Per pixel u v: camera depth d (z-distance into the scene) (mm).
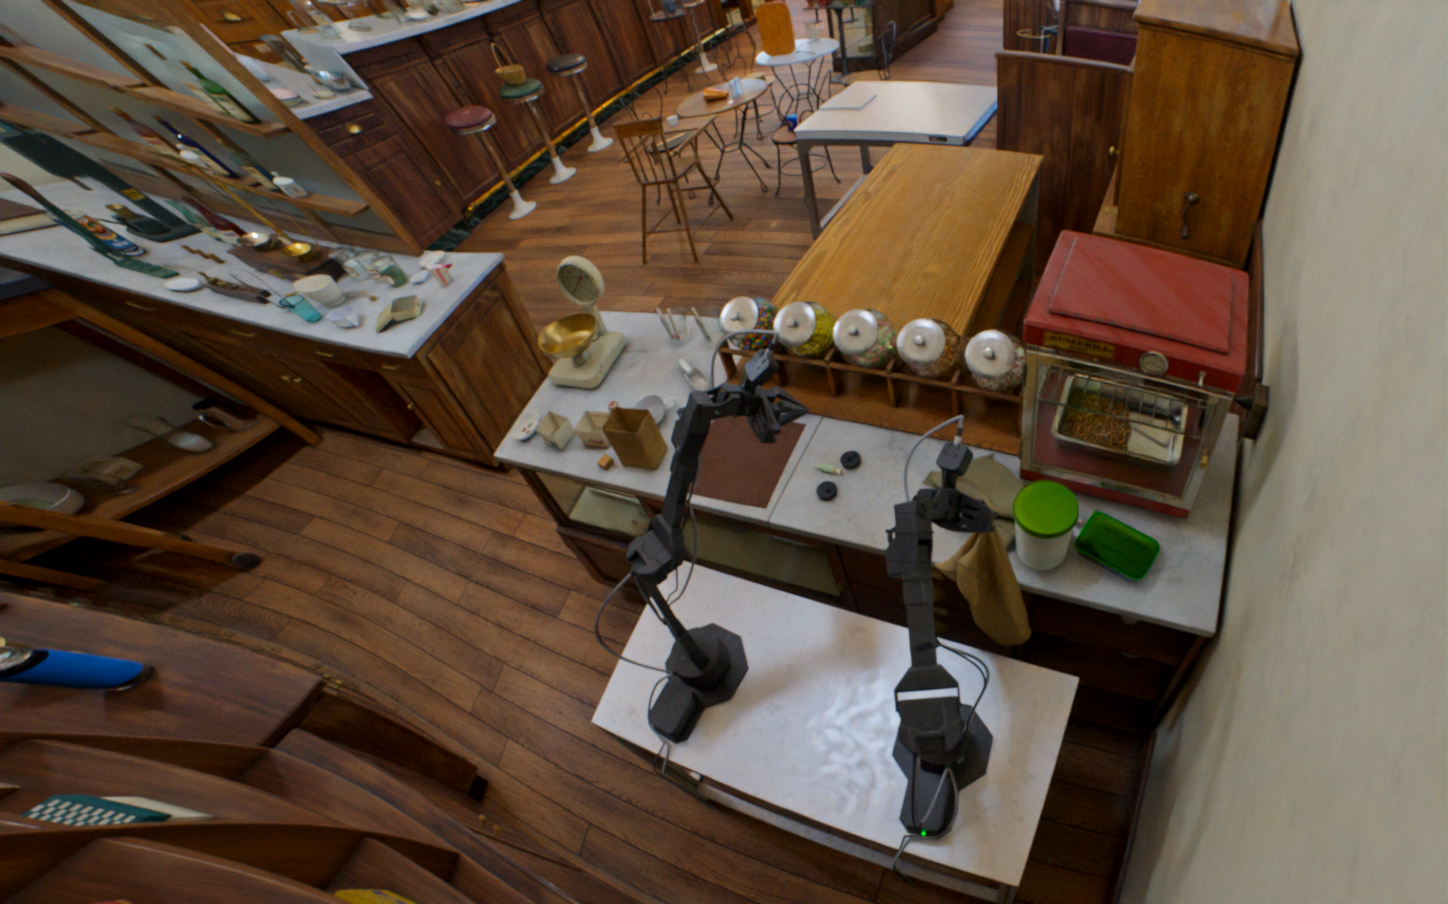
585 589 2545
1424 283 635
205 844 750
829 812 1434
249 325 2222
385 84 3439
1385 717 593
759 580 1994
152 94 1973
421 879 899
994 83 4880
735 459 1698
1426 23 663
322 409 2802
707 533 2116
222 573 2564
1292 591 1032
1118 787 2222
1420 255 647
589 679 2363
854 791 1457
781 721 1527
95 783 973
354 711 1488
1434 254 603
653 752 1482
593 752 2230
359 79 3283
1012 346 1537
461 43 3733
